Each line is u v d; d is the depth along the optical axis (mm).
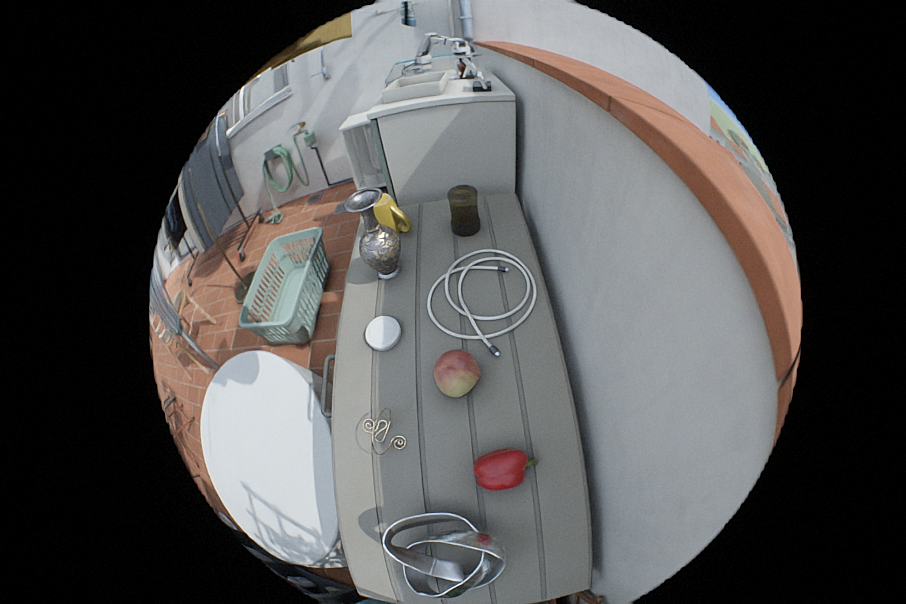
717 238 173
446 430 532
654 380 313
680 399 252
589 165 413
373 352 628
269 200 1961
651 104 258
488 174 875
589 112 347
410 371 599
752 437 111
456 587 282
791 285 87
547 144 593
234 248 1829
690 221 209
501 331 628
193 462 774
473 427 536
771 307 97
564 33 1037
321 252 1483
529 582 343
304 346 1292
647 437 321
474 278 713
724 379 176
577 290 586
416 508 450
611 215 383
